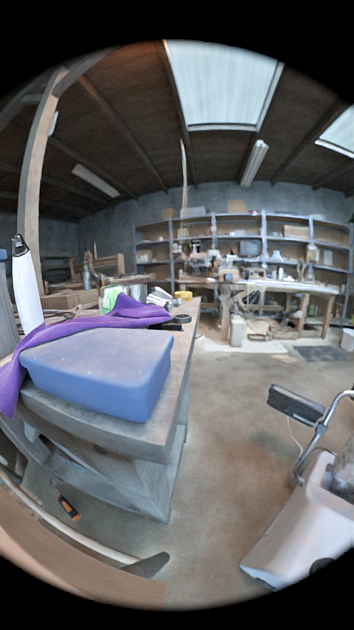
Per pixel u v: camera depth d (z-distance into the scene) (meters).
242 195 2.627
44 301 0.565
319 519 0.135
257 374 1.401
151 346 0.133
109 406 0.103
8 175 1.104
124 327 0.213
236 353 1.828
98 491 0.395
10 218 2.183
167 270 3.843
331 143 0.668
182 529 0.351
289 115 0.575
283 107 0.500
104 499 0.372
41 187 1.862
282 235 2.563
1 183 1.174
